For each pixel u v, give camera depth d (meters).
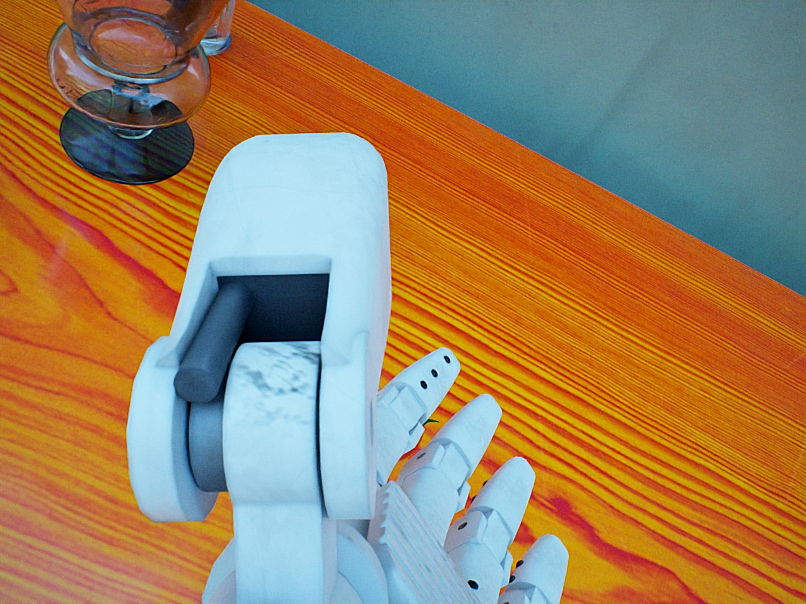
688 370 0.475
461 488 0.163
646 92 0.559
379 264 0.062
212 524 0.302
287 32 0.526
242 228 0.058
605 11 0.519
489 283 0.451
